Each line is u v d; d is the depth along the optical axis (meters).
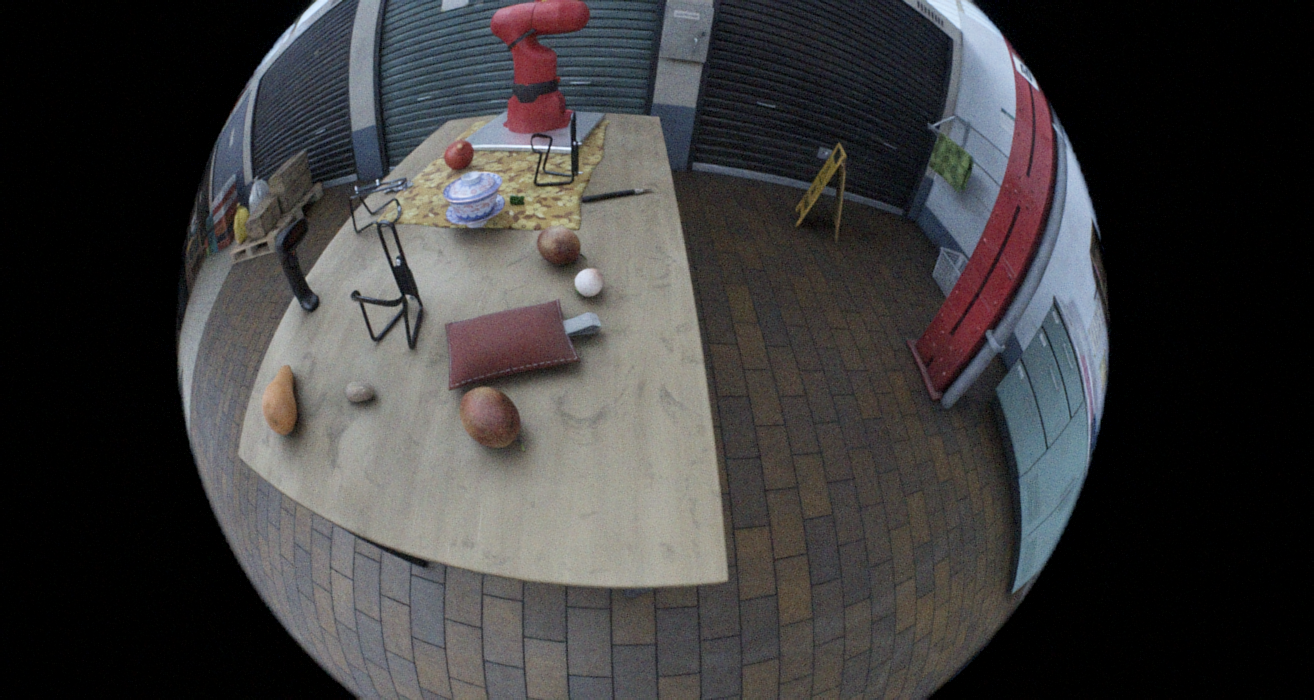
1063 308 0.802
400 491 0.308
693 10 1.629
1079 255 0.662
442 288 0.502
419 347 0.431
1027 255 0.805
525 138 0.851
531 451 0.365
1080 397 0.508
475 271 0.531
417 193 0.681
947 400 1.403
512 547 0.296
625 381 0.434
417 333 0.444
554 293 0.515
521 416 0.390
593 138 0.904
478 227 0.605
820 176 2.145
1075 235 0.671
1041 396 0.941
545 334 0.422
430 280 0.511
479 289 0.507
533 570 0.284
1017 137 0.640
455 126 0.979
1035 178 0.612
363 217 0.620
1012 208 0.851
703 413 0.416
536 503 0.330
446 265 0.535
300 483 0.268
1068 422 0.605
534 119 0.856
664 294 0.534
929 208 2.593
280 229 1.715
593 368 0.441
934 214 2.534
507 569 0.280
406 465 0.329
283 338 0.396
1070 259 0.819
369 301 0.346
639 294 0.529
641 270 0.563
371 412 0.359
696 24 1.708
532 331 0.418
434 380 0.403
